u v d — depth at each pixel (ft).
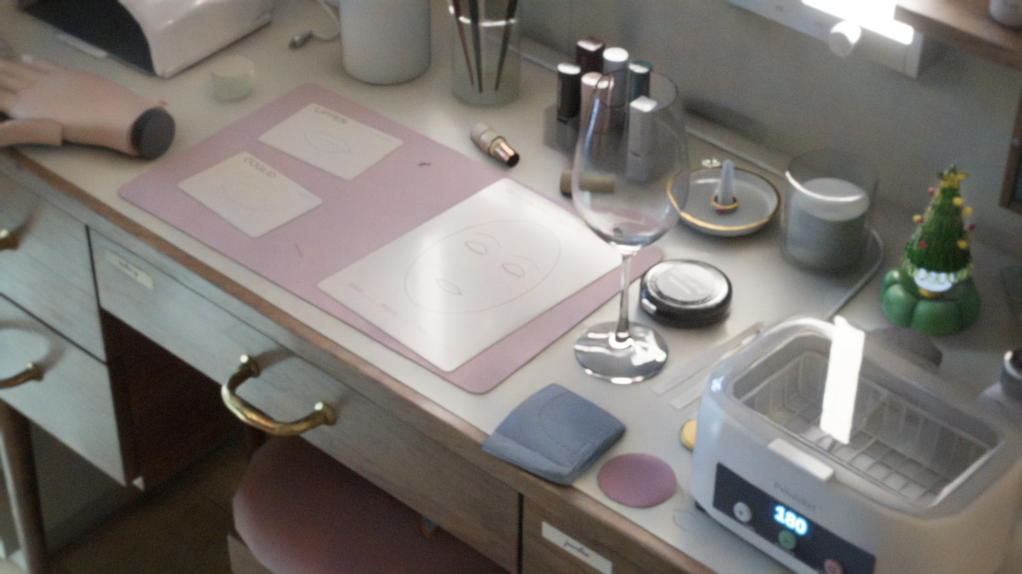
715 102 5.528
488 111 5.535
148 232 5.058
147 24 5.558
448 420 4.478
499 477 4.416
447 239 5.019
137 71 5.694
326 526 5.578
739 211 5.116
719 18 5.368
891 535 3.803
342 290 4.843
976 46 4.224
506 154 5.271
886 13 4.817
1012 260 4.986
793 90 5.306
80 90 5.401
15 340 5.885
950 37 4.260
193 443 5.987
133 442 5.775
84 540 7.637
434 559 5.477
